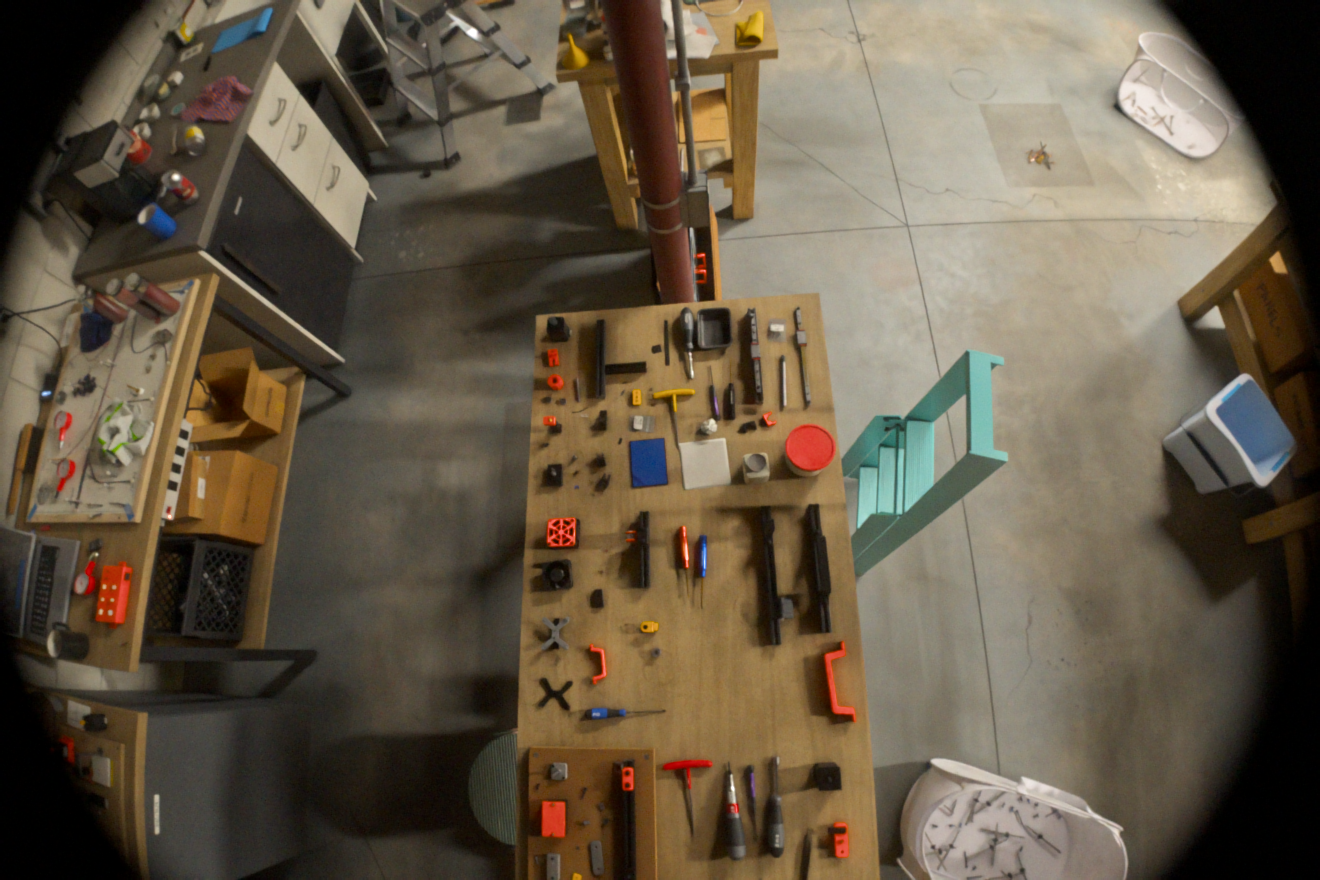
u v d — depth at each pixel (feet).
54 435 5.192
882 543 5.124
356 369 8.327
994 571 6.414
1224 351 6.811
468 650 6.874
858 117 8.660
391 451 7.834
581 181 8.890
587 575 4.092
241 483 6.430
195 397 6.869
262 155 6.700
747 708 3.696
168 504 4.991
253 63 6.519
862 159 8.395
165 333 5.332
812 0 9.652
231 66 6.591
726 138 7.656
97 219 6.060
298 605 7.310
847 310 7.651
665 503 4.184
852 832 3.385
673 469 4.257
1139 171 7.802
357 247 9.067
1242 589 5.908
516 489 7.439
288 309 7.255
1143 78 8.250
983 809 5.659
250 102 6.272
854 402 7.245
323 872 6.223
